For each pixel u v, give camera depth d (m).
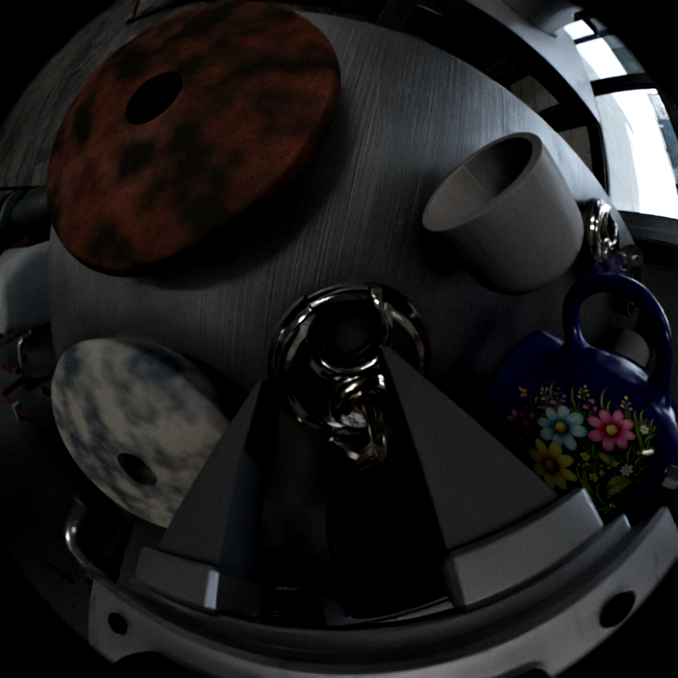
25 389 0.242
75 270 0.071
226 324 0.097
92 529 0.139
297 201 0.087
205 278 0.089
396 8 0.122
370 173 0.088
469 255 0.072
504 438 0.121
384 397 0.094
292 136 0.056
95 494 0.124
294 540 0.157
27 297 0.280
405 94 0.076
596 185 0.106
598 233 0.098
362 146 0.083
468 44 0.612
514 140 0.057
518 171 0.071
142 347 0.078
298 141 0.057
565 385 0.086
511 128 0.086
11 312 0.221
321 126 0.058
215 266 0.089
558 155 0.095
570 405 0.078
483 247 0.064
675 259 0.205
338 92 0.056
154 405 0.074
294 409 0.094
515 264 0.062
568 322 0.101
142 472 0.091
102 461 0.077
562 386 0.087
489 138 0.088
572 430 0.072
